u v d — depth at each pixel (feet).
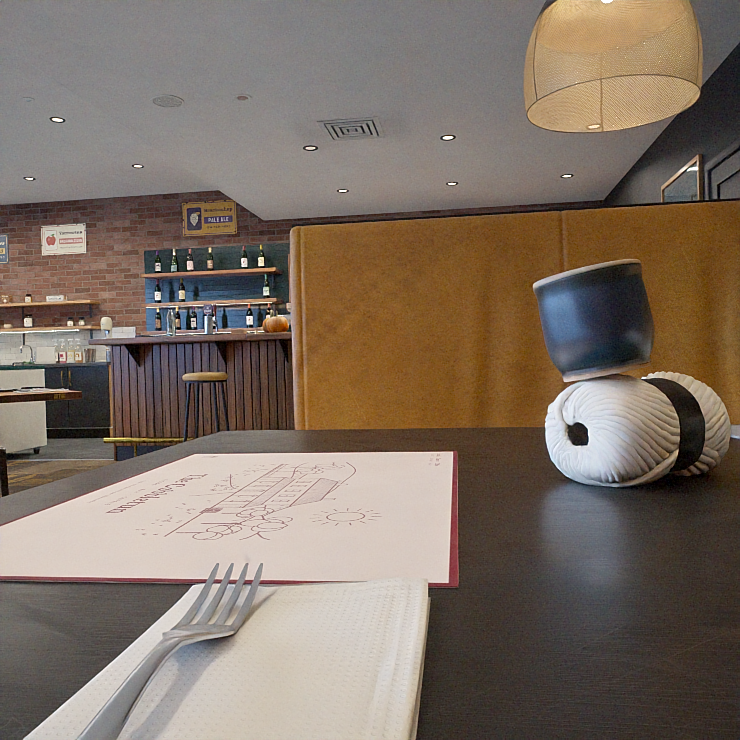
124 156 22.124
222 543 1.208
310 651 0.723
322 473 1.928
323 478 1.846
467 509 1.439
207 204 26.807
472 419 4.770
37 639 0.812
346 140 17.064
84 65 12.455
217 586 0.930
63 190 26.147
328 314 4.901
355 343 4.876
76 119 18.707
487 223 4.753
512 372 4.717
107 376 25.217
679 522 1.280
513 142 17.659
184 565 1.082
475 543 1.176
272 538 1.232
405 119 15.736
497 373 4.734
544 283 1.677
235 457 2.305
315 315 4.919
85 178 24.572
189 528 1.325
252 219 26.567
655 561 1.047
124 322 27.455
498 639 0.775
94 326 27.033
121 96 13.933
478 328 4.747
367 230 4.881
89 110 18.078
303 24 11.166
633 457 1.559
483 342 4.747
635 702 0.627
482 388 4.758
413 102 14.704
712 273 4.517
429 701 0.639
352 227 4.906
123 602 0.931
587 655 0.727
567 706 0.623
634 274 1.625
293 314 4.947
